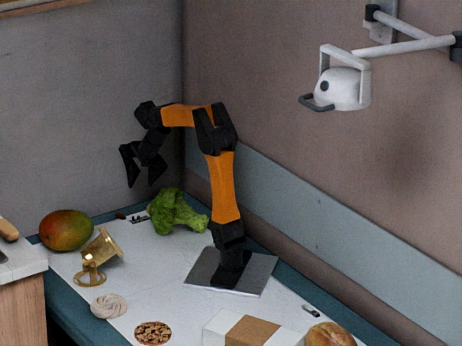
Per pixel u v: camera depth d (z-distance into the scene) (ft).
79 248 11.319
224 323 9.601
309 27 10.104
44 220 11.151
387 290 10.021
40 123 11.371
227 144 10.474
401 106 9.350
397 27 8.852
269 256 11.108
